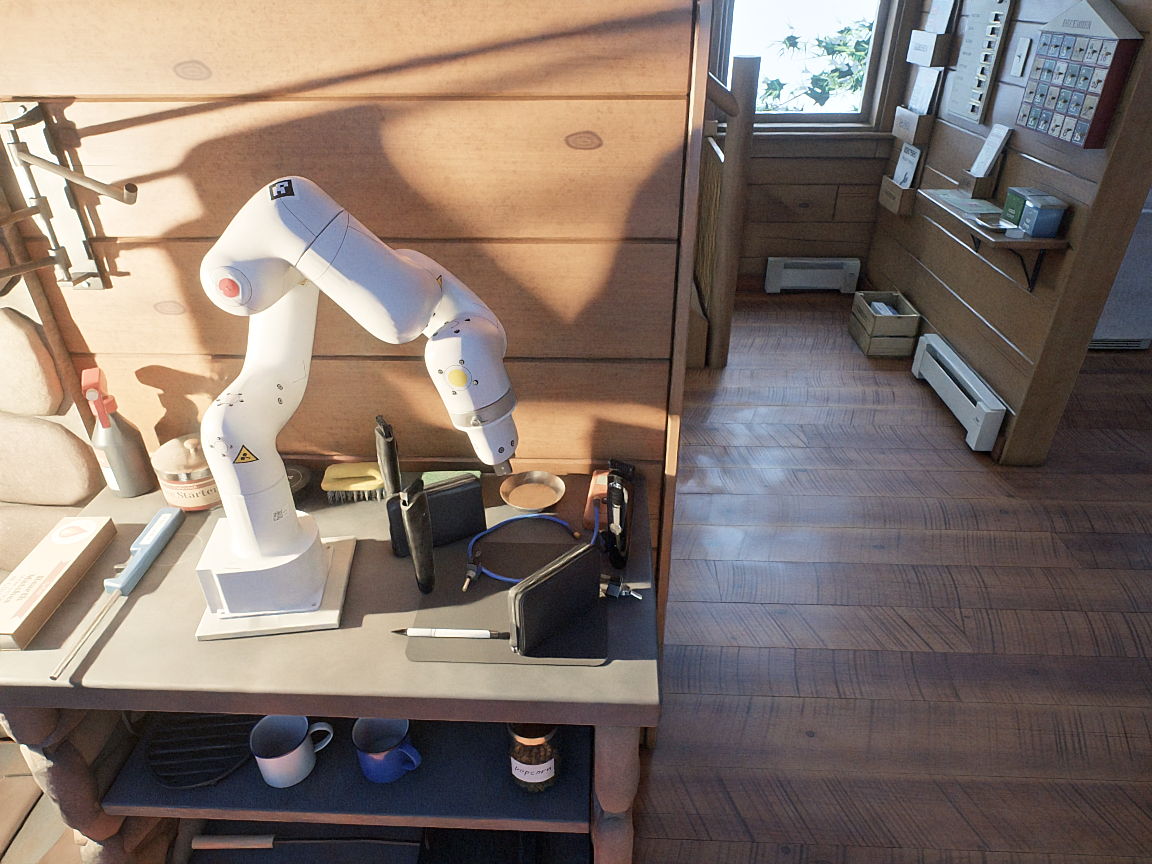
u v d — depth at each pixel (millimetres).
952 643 1848
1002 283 2545
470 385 781
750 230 3801
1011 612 1936
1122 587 2011
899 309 3345
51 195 1026
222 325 1129
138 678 880
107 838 1138
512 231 1032
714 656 1819
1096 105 1982
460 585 1007
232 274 732
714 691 1729
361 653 909
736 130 2674
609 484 964
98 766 1121
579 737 1182
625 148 968
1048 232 2193
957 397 2687
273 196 700
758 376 3106
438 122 962
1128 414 2807
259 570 913
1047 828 1443
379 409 1195
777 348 3340
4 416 1185
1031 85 2288
